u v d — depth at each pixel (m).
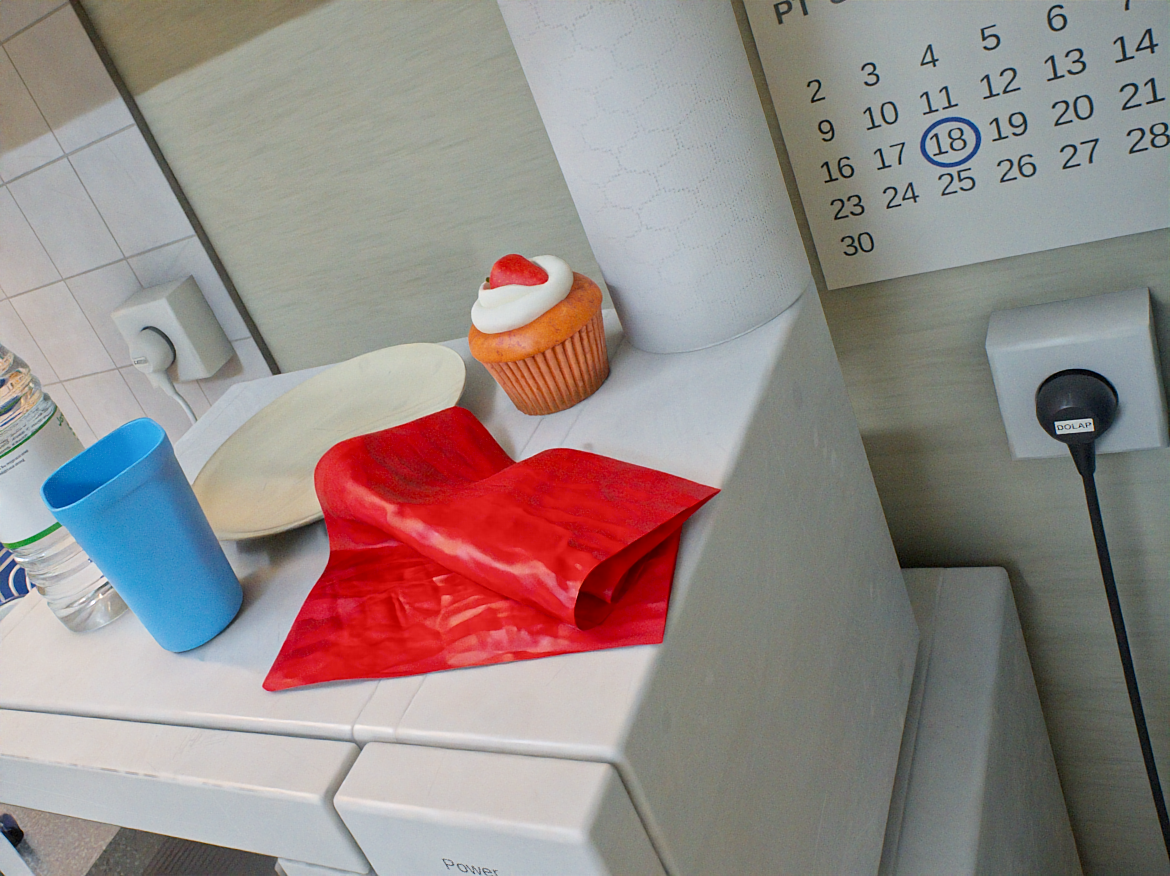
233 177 0.887
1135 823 0.825
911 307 0.679
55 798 0.543
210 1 0.799
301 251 0.898
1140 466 0.668
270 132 0.843
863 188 0.647
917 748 0.630
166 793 0.472
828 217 0.667
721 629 0.433
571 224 0.762
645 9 0.480
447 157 0.779
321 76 0.791
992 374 0.638
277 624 0.523
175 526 0.510
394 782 0.397
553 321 0.541
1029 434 0.645
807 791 0.491
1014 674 0.695
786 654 0.488
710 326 0.547
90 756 0.505
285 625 0.518
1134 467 0.670
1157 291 0.607
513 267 0.557
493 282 0.561
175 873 0.546
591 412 0.553
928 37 0.585
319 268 0.900
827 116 0.634
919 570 0.743
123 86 0.884
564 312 0.542
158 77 0.865
